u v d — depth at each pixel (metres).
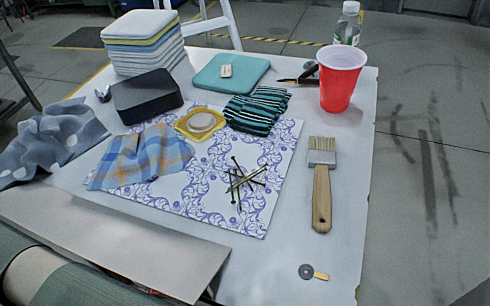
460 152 1.614
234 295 0.361
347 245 0.398
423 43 2.578
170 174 0.506
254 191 0.469
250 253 0.399
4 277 0.316
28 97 2.080
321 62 0.522
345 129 0.564
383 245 1.265
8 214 0.400
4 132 2.055
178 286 0.324
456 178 1.487
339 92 0.552
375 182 1.512
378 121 1.847
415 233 1.291
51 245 1.358
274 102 0.619
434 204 1.389
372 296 1.116
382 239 1.286
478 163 1.546
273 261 0.389
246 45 2.720
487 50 2.464
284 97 0.643
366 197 0.451
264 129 0.555
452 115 1.846
